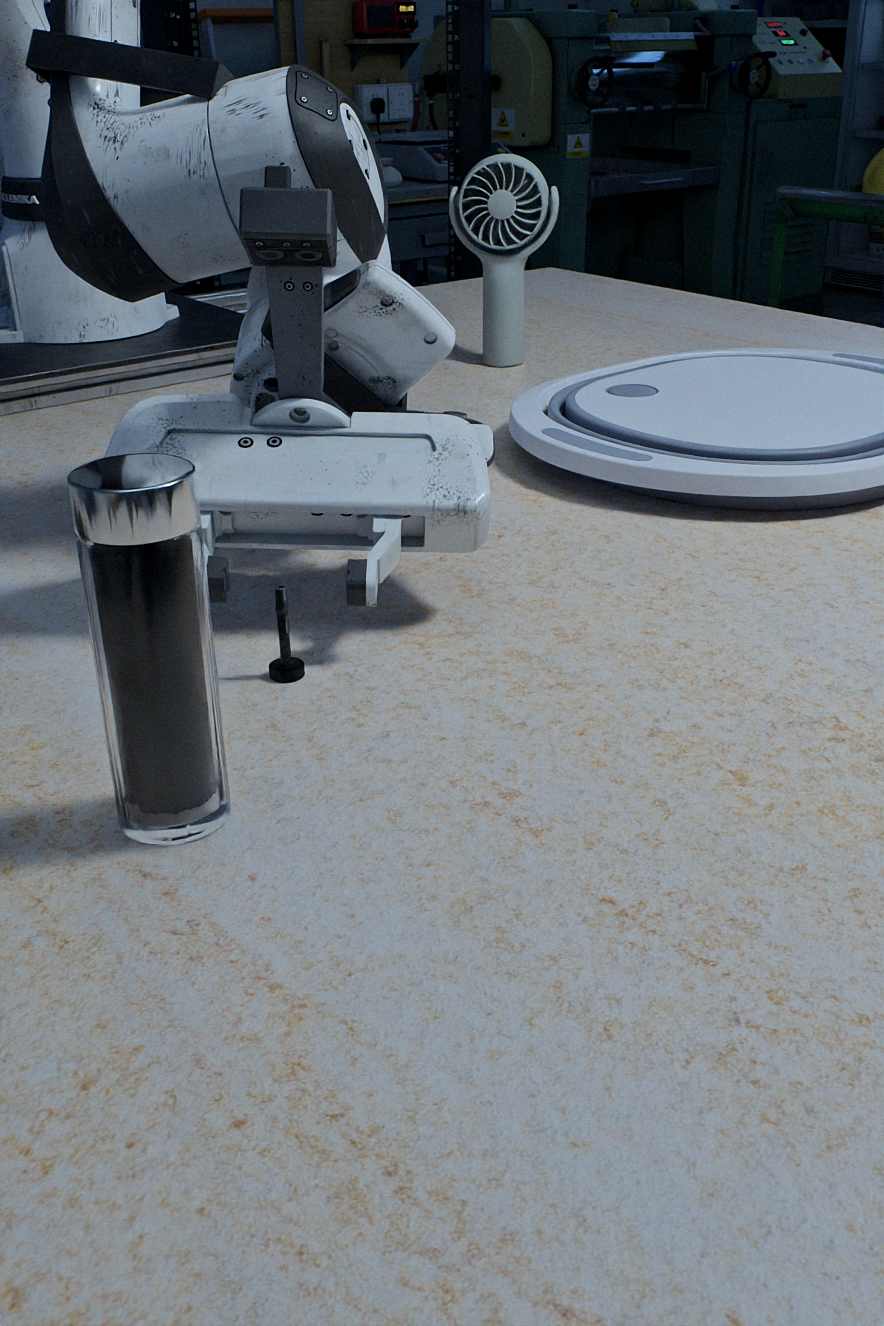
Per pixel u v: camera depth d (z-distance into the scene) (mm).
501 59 4281
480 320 1390
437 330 675
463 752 553
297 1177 348
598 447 846
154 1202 341
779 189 2550
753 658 631
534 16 4234
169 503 437
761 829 496
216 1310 311
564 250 4463
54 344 1148
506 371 1177
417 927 445
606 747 555
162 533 439
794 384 981
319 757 551
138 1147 358
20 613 696
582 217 4457
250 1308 311
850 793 518
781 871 471
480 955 431
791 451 826
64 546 788
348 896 462
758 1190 341
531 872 473
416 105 4431
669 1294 313
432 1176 347
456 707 590
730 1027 397
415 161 3296
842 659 628
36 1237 331
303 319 638
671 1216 334
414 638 658
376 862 480
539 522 811
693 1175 346
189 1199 341
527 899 458
